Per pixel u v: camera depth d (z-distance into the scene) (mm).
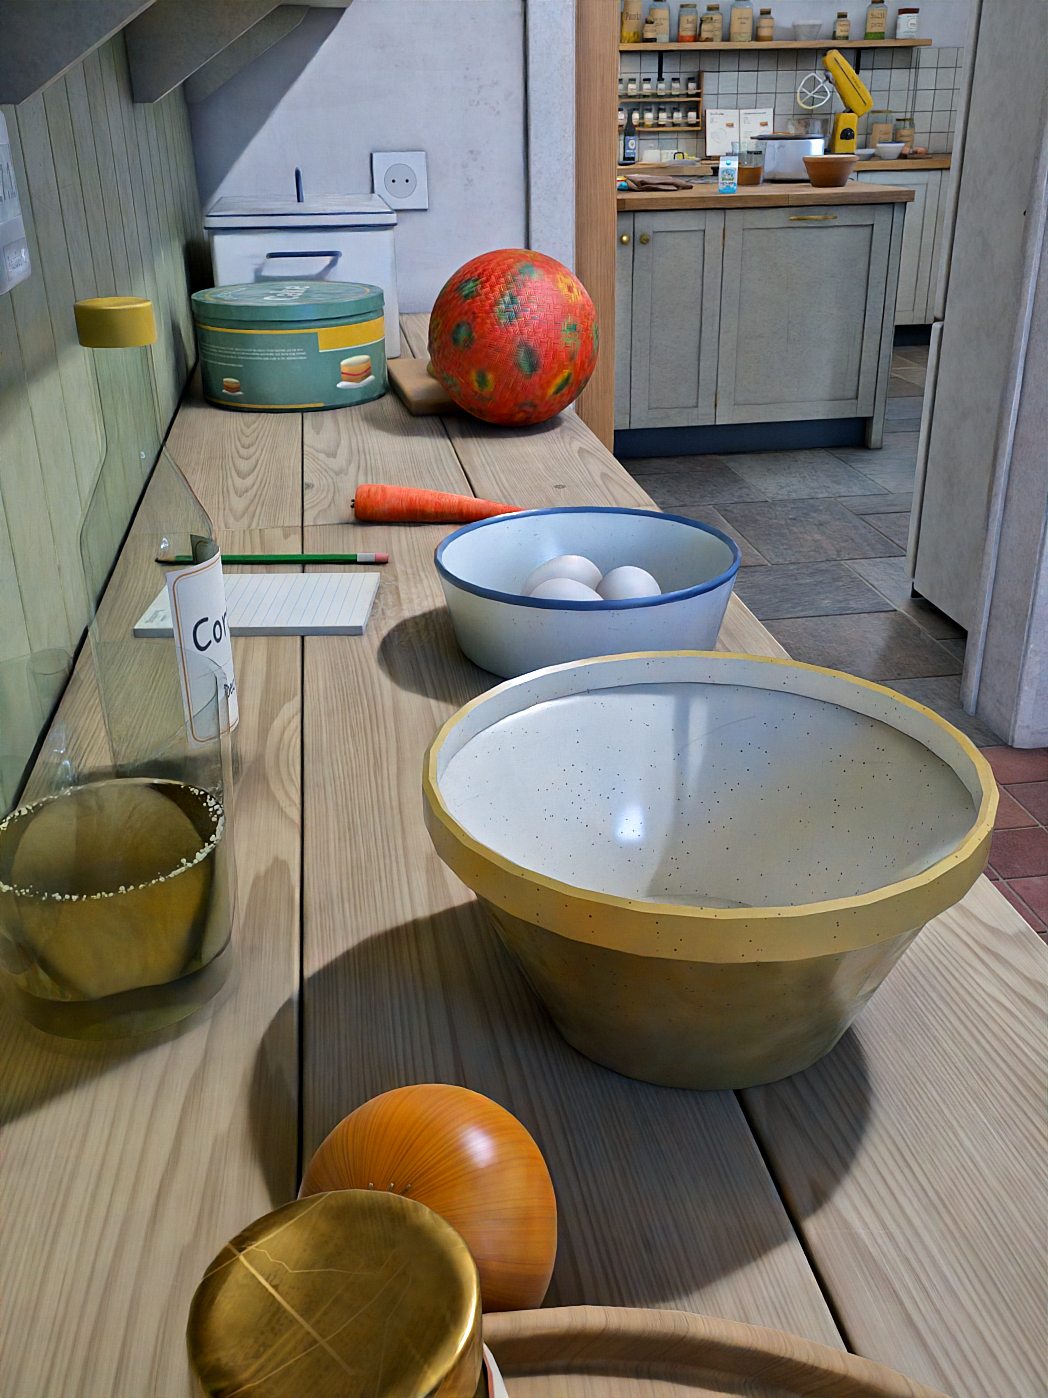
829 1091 455
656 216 4486
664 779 555
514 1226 333
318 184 2055
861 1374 304
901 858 489
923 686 2957
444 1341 222
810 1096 453
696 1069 441
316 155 2038
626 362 4669
